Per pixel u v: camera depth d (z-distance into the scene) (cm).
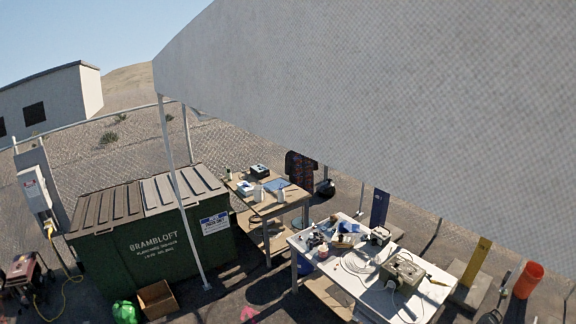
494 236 12.0
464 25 10.8
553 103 7.4
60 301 176.0
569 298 113.8
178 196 196.0
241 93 38.2
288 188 289.3
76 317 164.8
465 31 10.9
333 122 23.1
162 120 171.9
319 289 217.7
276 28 26.5
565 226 7.3
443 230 280.5
